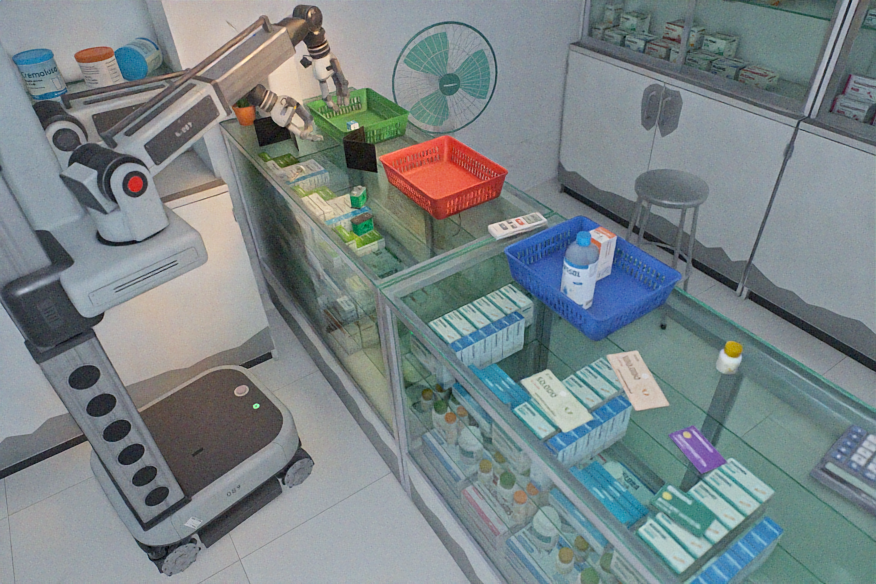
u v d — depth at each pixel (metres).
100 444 1.453
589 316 1.173
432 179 1.781
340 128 2.093
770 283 2.535
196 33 2.040
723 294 2.748
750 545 0.994
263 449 1.865
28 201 1.273
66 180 1.191
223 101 1.359
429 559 1.839
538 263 1.432
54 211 1.317
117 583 1.821
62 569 1.863
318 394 2.378
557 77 3.074
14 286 1.159
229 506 1.837
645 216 2.608
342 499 2.012
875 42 2.149
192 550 1.821
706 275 2.861
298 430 2.244
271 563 1.850
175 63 1.848
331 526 1.937
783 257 2.439
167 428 1.944
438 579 1.791
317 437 2.215
